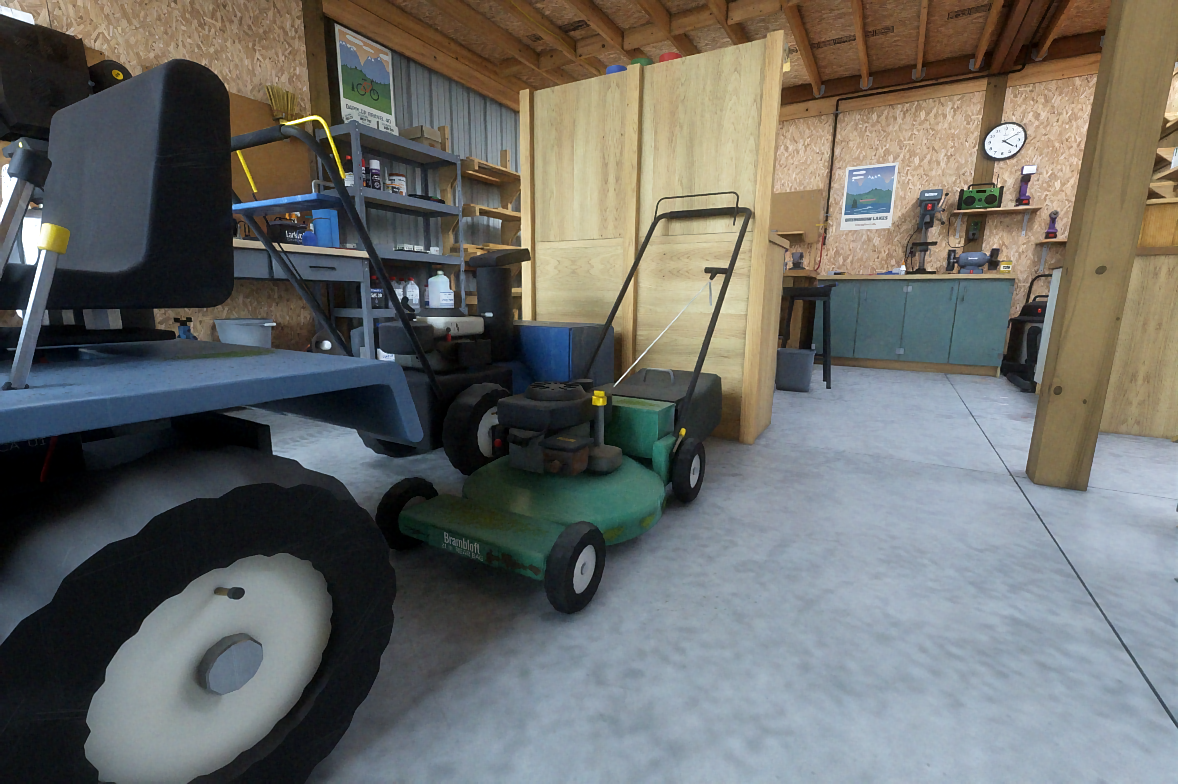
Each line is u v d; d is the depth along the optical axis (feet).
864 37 13.609
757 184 6.777
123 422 1.588
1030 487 5.813
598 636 3.162
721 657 2.992
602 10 12.718
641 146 7.607
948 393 11.664
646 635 3.177
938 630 3.267
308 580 2.106
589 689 2.735
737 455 6.845
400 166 13.750
